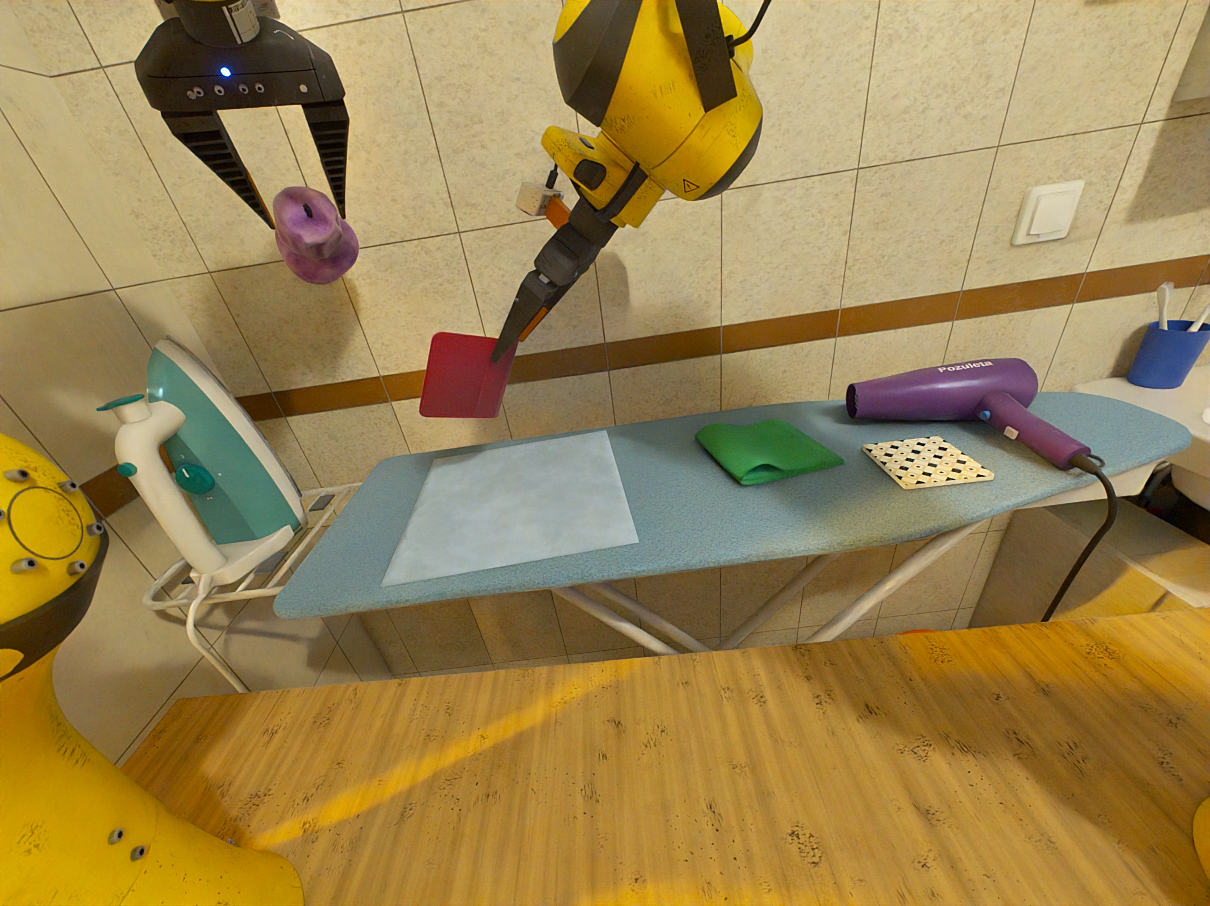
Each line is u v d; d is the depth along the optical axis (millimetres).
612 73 318
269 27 376
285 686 839
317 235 514
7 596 145
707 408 847
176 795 402
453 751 402
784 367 812
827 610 1129
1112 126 647
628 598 798
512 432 860
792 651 440
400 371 795
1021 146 656
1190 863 280
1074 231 714
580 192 471
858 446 628
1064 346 807
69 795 207
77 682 530
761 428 696
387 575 529
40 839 194
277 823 371
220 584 574
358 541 598
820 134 642
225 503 590
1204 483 685
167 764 429
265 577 827
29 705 181
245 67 374
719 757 368
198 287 717
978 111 634
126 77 589
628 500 593
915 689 393
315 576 548
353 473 894
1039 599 955
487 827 348
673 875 309
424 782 383
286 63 382
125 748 569
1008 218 702
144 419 506
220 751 433
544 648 1169
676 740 384
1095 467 493
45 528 157
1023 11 583
